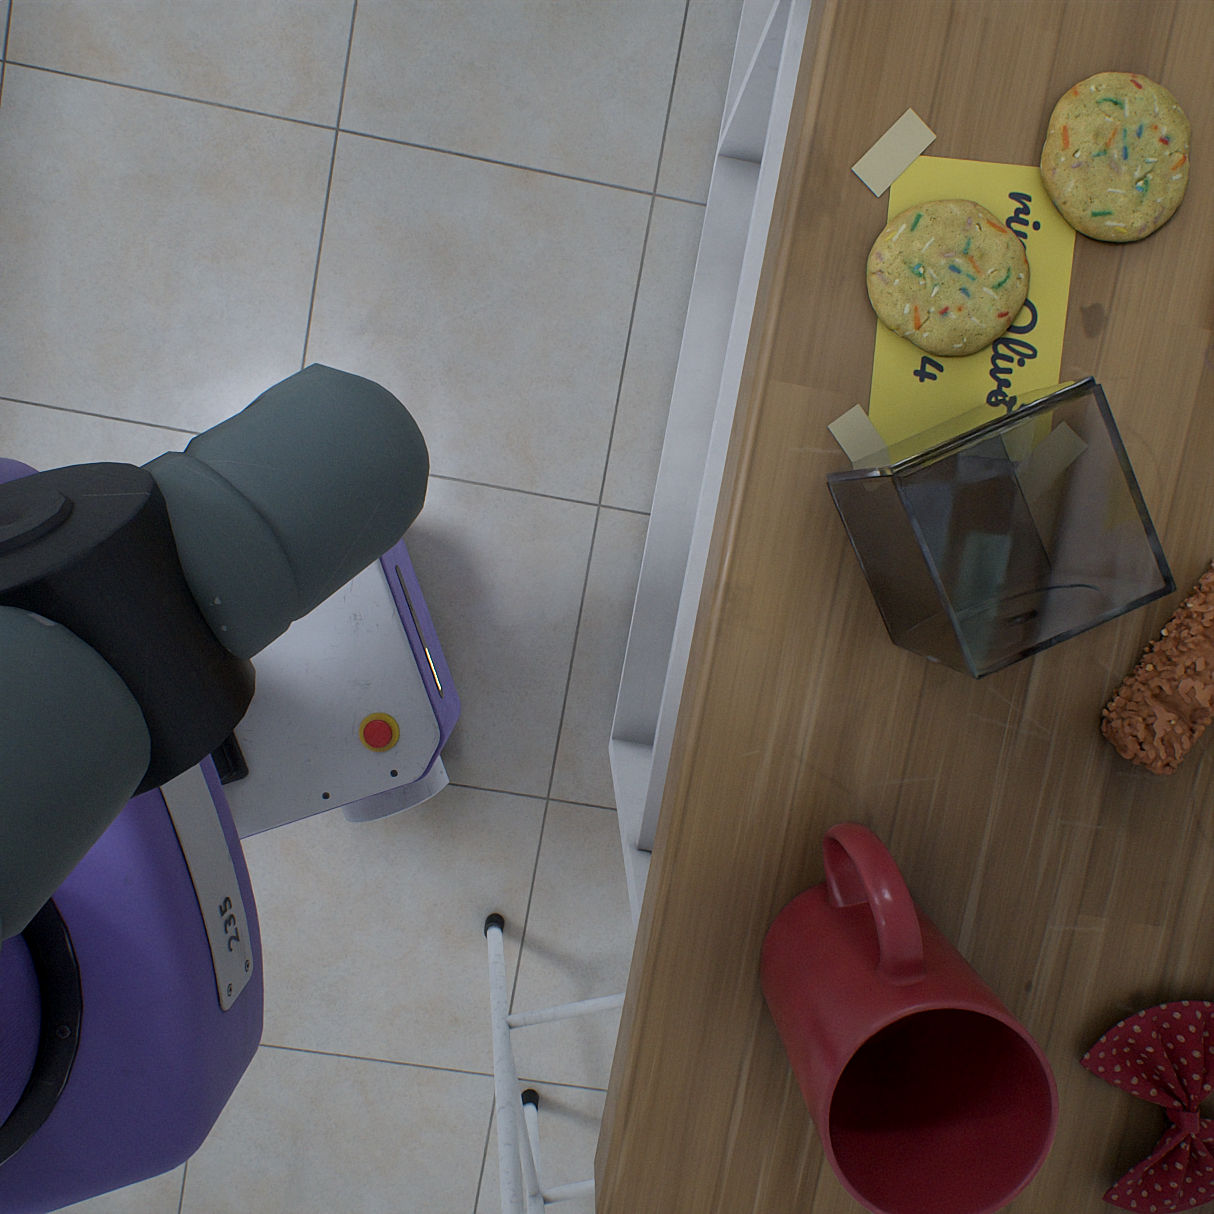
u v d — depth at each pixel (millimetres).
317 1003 1298
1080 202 345
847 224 350
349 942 1292
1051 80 349
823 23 344
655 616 1150
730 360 748
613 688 1278
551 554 1255
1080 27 348
